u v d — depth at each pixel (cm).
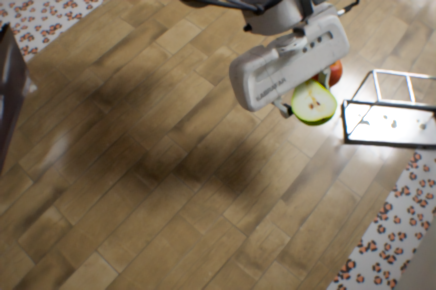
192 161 66.0
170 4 82.4
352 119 70.4
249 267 58.4
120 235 59.9
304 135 68.9
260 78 50.4
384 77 75.5
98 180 63.9
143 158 66.0
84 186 63.3
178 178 64.6
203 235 60.5
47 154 65.7
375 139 67.4
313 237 60.7
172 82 73.1
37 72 73.5
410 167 66.8
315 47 51.9
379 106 71.9
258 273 58.0
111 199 62.5
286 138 68.5
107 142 67.1
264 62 48.3
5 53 56.7
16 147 66.0
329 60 53.5
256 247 59.8
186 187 63.9
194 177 64.8
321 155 67.2
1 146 61.1
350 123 70.0
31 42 77.2
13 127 67.1
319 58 52.6
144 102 70.9
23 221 60.1
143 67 74.5
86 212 61.3
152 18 80.4
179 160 66.0
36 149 66.0
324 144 68.2
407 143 67.7
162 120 69.4
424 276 49.8
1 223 59.7
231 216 62.0
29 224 59.9
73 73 73.5
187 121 69.4
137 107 70.4
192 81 73.3
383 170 66.3
